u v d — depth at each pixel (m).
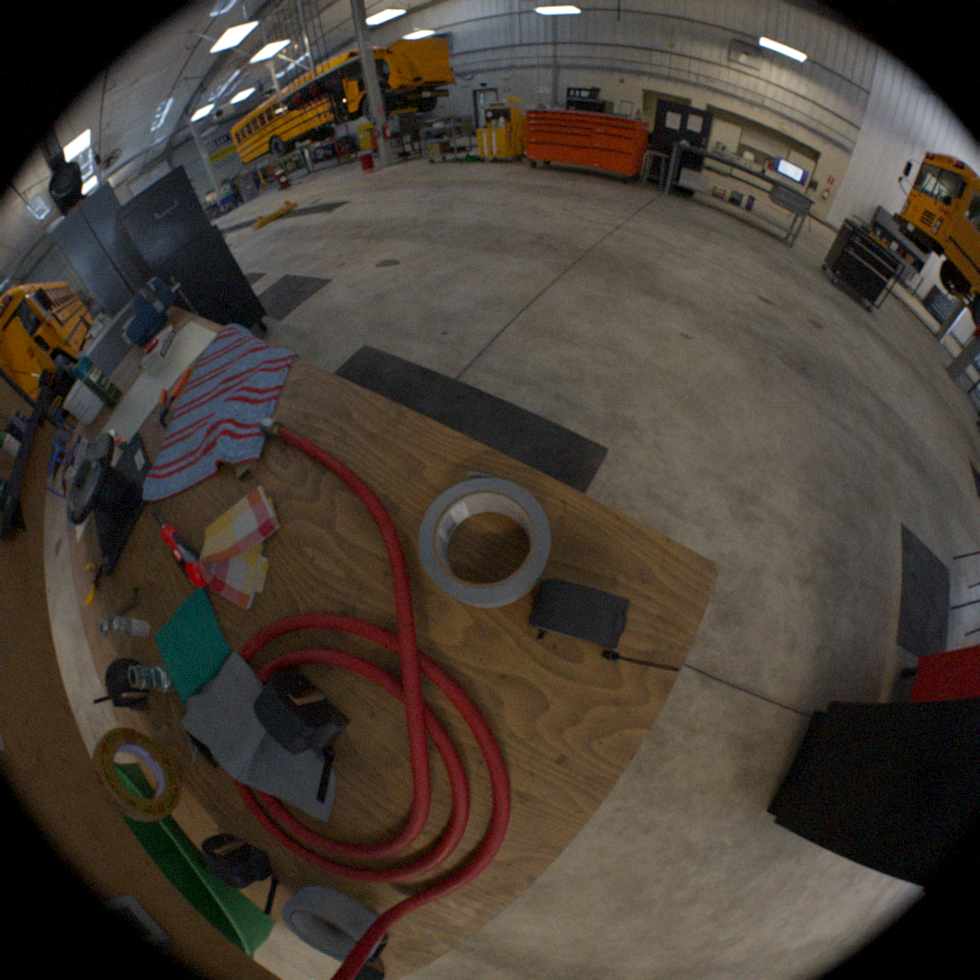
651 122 5.778
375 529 0.323
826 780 0.469
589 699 0.246
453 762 0.213
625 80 4.316
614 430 1.395
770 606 1.020
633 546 0.305
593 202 2.857
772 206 4.360
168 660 0.233
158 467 0.372
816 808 0.410
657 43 2.525
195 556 0.281
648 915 0.442
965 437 1.367
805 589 1.027
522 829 0.191
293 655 0.252
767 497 1.224
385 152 4.739
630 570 0.295
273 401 0.407
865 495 1.187
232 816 0.162
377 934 0.083
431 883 0.156
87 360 0.354
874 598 0.941
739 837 0.581
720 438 1.365
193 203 0.838
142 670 0.189
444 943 0.105
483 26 3.294
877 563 1.014
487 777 0.217
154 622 0.266
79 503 0.235
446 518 0.287
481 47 4.257
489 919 0.130
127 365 0.609
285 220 3.761
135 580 0.291
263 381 0.426
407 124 4.395
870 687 0.748
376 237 2.560
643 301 1.842
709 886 0.470
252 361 0.452
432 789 0.211
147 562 0.305
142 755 0.145
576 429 1.402
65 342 1.699
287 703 0.194
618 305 1.814
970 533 0.907
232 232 4.553
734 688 0.901
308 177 7.147
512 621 0.281
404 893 0.146
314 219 3.365
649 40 2.521
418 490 0.340
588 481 1.287
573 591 0.230
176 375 0.494
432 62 3.363
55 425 0.404
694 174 2.894
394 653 0.269
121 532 0.315
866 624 0.896
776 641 0.954
